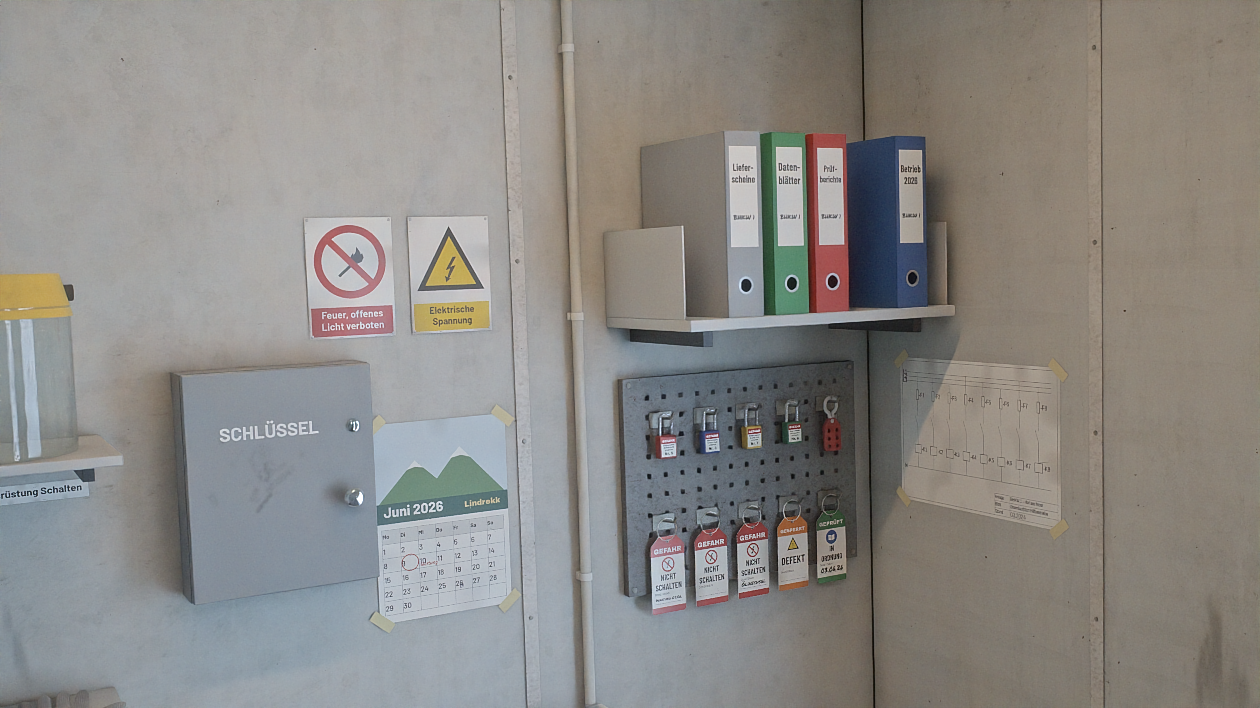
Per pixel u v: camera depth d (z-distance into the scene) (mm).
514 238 2265
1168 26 2000
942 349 2492
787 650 2619
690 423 2447
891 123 2580
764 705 2596
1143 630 2115
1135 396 2099
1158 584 2083
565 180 2314
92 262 1924
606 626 2402
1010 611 2377
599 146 2345
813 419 2596
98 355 1935
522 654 2317
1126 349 2109
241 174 2027
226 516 1951
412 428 2188
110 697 1917
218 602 2042
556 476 2334
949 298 2466
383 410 2163
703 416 2435
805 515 2597
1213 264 1957
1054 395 2249
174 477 1999
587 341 2352
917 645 2611
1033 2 2236
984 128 2357
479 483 2255
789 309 2215
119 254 1943
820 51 2587
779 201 2192
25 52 1866
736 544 2515
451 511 2231
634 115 2379
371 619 2167
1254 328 1904
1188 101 1977
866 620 2720
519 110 2262
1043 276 2255
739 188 2150
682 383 2434
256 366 2048
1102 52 2114
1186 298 2003
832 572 2621
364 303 2134
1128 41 2067
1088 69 2137
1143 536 2103
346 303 2119
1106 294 2138
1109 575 2170
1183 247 2002
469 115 2215
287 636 2100
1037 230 2261
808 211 2247
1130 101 2071
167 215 1975
